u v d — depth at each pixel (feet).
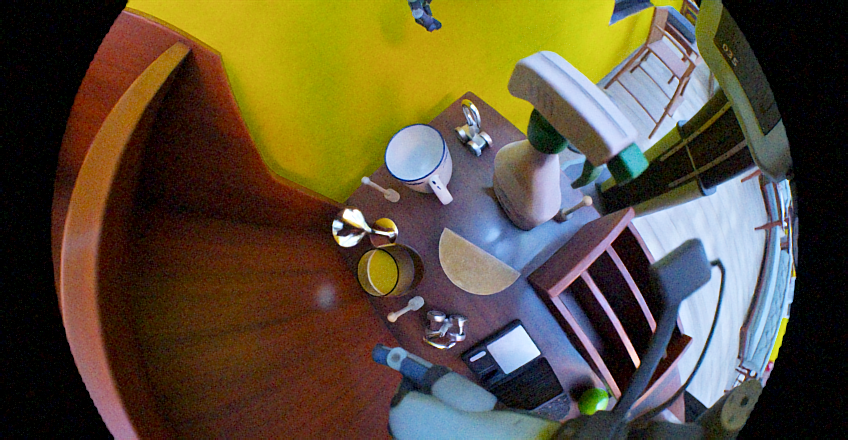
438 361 1.116
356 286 1.272
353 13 0.611
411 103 1.323
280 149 0.977
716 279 1.832
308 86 0.804
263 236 0.875
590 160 0.288
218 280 0.537
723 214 1.821
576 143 0.301
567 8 1.025
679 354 0.375
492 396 0.272
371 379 0.824
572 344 0.903
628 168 0.220
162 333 0.241
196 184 0.490
